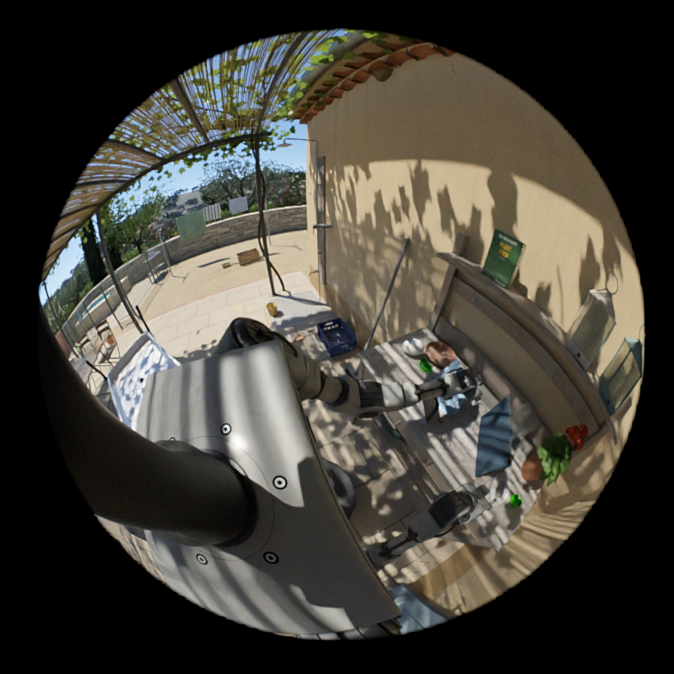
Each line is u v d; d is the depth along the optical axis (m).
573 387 0.280
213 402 0.133
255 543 0.057
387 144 0.739
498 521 0.251
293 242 5.150
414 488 0.849
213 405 0.131
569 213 0.164
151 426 0.100
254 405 0.137
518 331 0.522
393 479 1.087
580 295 0.238
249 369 0.163
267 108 0.708
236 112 0.611
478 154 0.369
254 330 0.268
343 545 0.064
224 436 0.113
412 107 0.421
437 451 0.527
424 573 0.418
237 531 0.055
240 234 5.717
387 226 1.097
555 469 0.199
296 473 0.101
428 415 0.596
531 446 0.437
